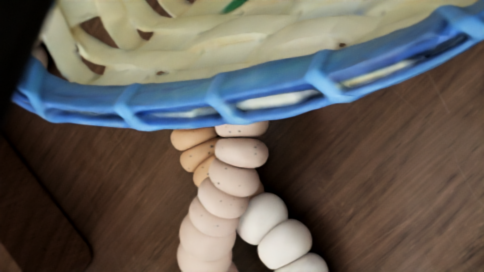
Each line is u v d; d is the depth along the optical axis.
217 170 0.381
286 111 0.257
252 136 0.384
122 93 0.292
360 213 0.395
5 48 0.062
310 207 0.409
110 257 0.492
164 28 0.333
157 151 0.452
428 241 0.379
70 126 0.483
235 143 0.378
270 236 0.400
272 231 0.401
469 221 0.366
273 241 0.399
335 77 0.245
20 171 0.504
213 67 0.294
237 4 0.334
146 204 0.466
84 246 0.495
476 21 0.220
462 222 0.368
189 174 0.444
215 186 0.387
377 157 0.383
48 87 0.307
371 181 0.387
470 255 0.370
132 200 0.471
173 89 0.285
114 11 0.335
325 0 0.291
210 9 0.336
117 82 0.310
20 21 0.066
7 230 0.479
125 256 0.485
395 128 0.374
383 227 0.390
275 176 0.415
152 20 0.342
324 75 0.246
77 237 0.496
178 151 0.444
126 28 0.337
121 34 0.334
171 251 0.465
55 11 0.321
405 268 0.389
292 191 0.412
